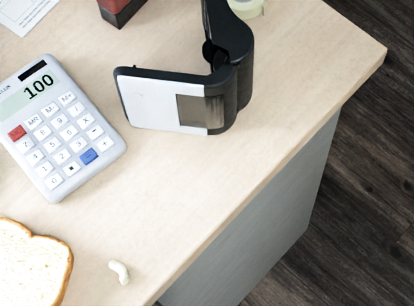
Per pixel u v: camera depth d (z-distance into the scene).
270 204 1.071
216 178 0.823
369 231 1.562
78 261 0.792
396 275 1.526
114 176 0.827
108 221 0.808
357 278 1.526
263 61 0.875
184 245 0.796
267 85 0.863
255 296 1.518
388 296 1.511
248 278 1.342
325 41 0.883
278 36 0.887
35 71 0.856
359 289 1.518
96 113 0.839
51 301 0.756
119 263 0.781
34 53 0.887
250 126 0.845
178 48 0.884
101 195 0.819
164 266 0.788
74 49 0.888
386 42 1.726
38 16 0.904
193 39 0.888
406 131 1.643
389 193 1.591
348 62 0.871
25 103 0.843
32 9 0.908
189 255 0.792
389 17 1.750
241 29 0.761
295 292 1.519
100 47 0.888
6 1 0.913
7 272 0.768
